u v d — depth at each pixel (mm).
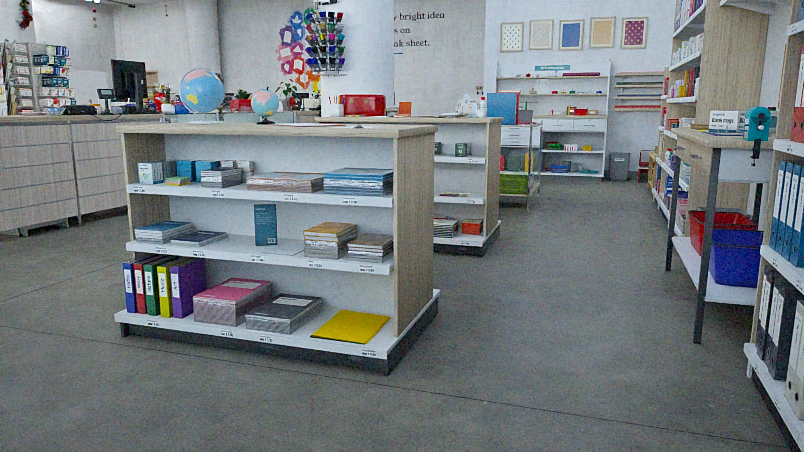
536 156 8929
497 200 4611
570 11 8429
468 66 16010
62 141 4948
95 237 4758
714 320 2927
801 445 1638
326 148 2621
